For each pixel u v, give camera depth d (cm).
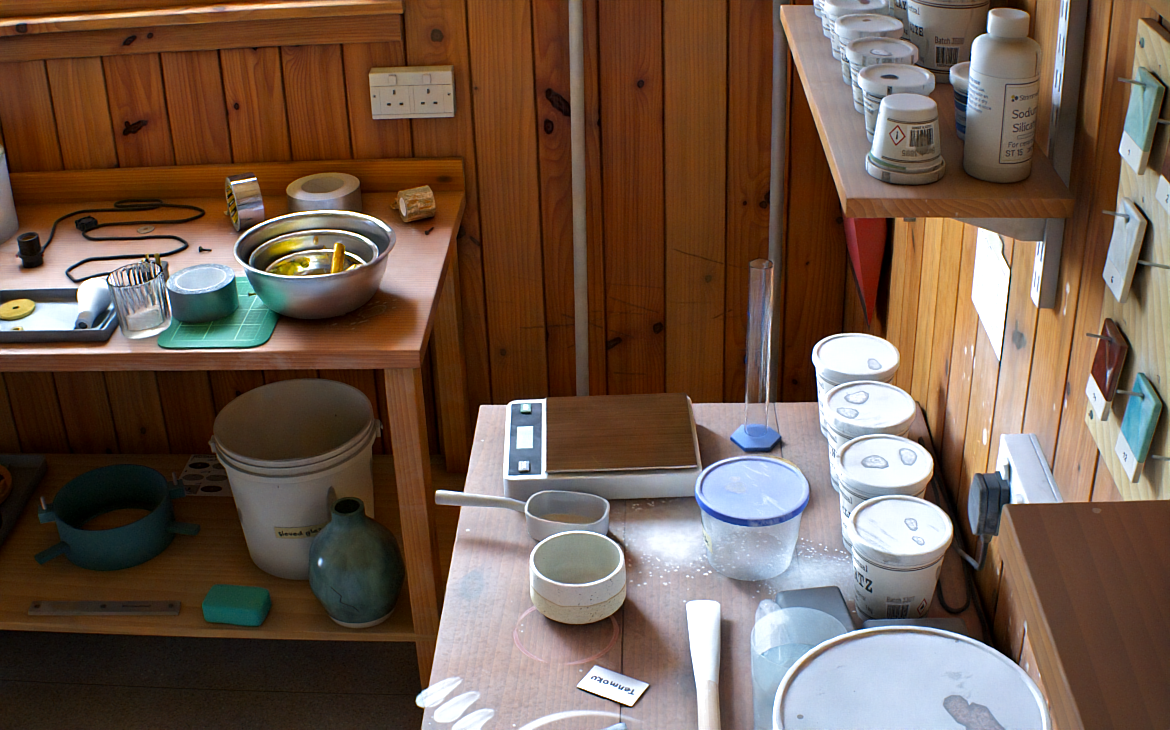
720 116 256.4
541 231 268.7
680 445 179.4
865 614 153.9
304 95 256.8
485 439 190.2
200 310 218.1
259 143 261.5
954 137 128.6
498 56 252.4
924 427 189.5
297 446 269.0
